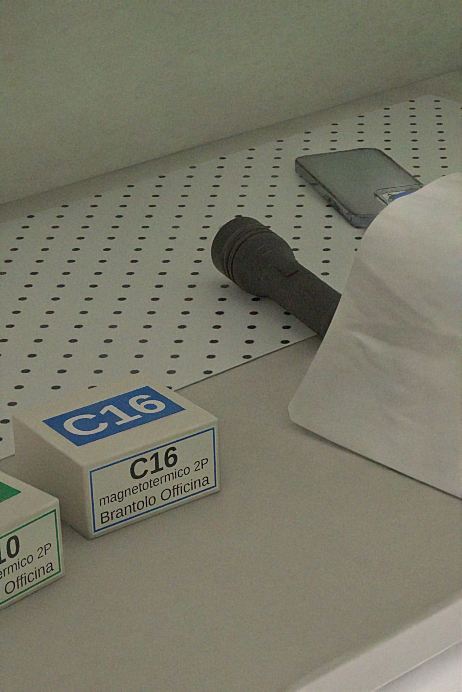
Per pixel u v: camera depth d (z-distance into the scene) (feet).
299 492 3.132
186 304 3.903
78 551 2.969
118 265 4.123
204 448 3.083
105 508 2.994
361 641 2.705
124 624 2.765
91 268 4.111
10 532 2.773
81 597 2.840
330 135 4.970
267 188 4.581
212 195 4.543
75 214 4.443
